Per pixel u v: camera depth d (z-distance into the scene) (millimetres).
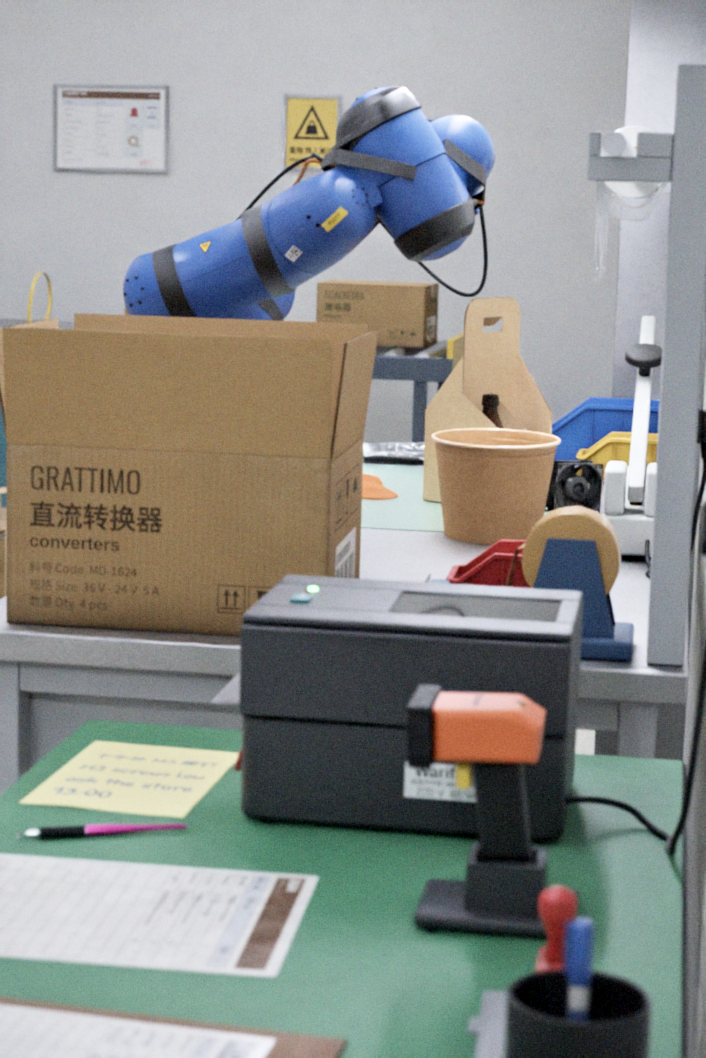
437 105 7211
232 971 1383
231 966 1392
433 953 1429
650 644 2118
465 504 2835
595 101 7121
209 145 7364
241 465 2170
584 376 7279
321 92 7269
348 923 1483
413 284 6612
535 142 7177
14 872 1570
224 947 1427
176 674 2206
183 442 2173
